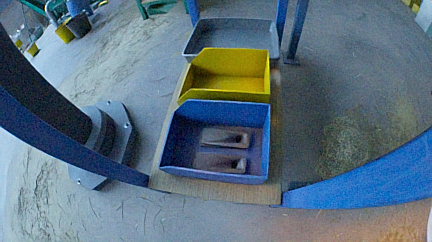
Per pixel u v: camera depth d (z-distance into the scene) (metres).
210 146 0.448
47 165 0.643
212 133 0.453
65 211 0.522
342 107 0.700
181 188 0.412
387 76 0.785
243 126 0.473
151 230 0.512
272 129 0.472
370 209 0.471
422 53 0.959
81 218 0.516
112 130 0.641
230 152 0.446
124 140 0.641
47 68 1.206
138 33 1.124
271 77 0.561
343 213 0.488
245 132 0.448
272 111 0.499
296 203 0.279
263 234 0.493
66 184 0.592
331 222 0.479
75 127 0.479
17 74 0.203
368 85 0.754
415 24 1.410
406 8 1.901
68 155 0.183
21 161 0.657
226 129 0.456
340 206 0.138
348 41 0.946
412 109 0.655
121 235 0.496
